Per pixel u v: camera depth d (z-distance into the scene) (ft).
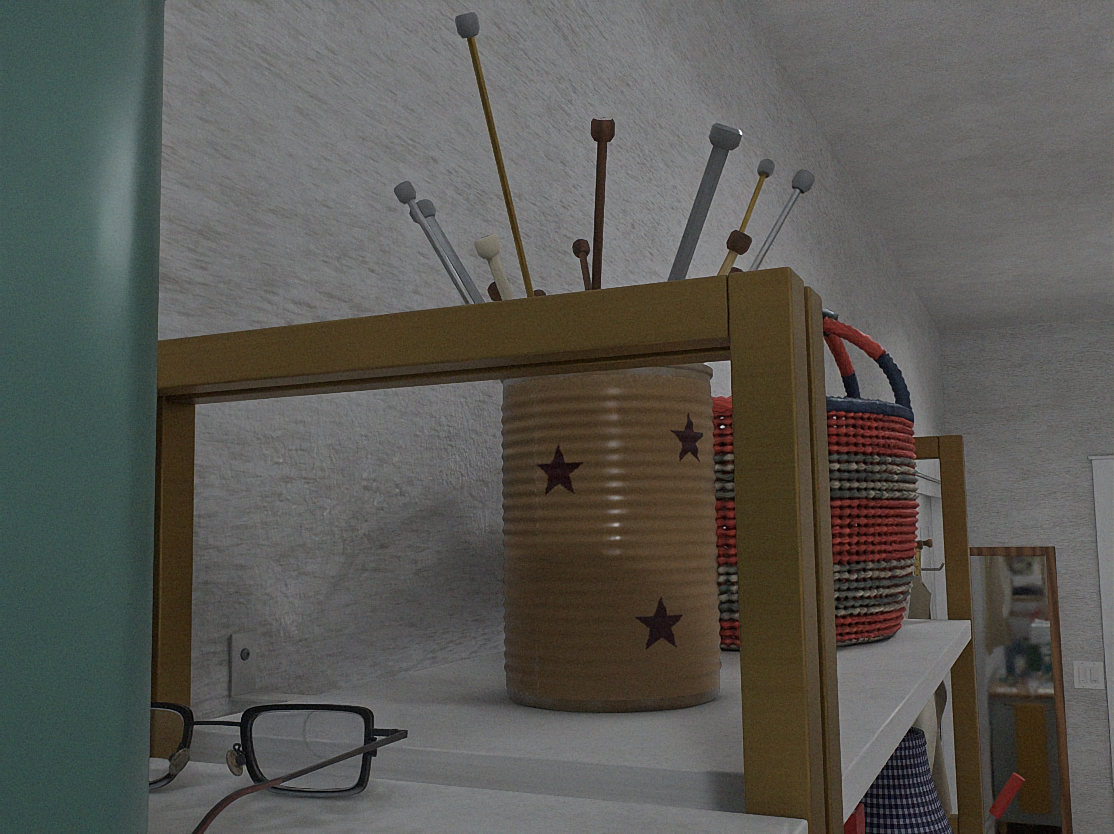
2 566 0.310
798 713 1.031
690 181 4.772
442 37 2.798
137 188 0.371
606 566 1.637
